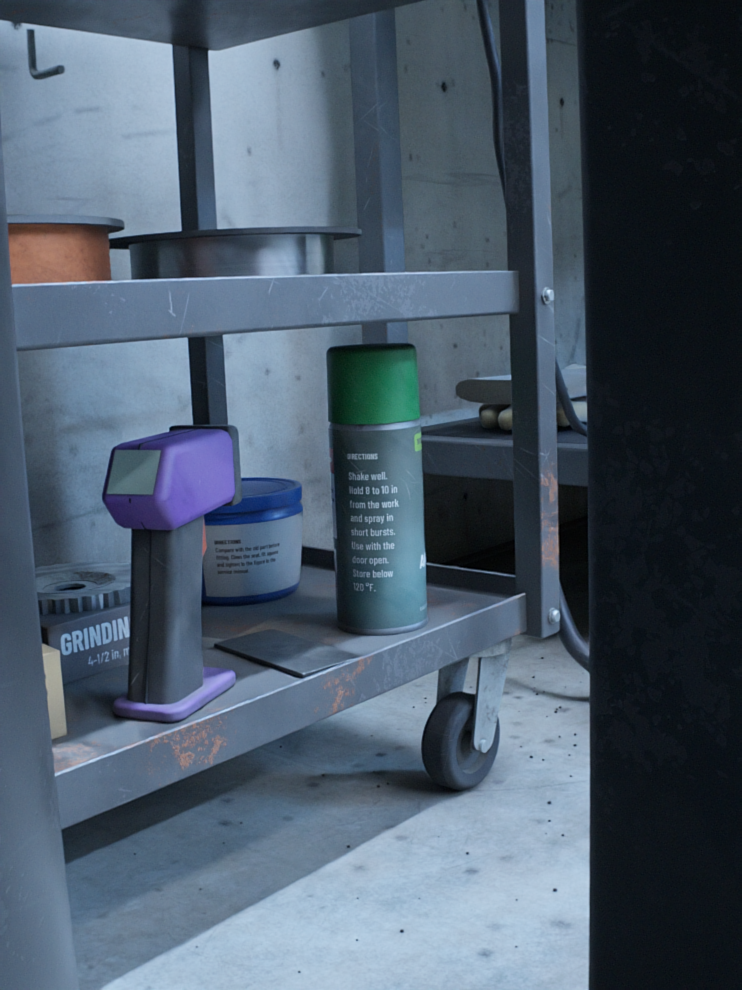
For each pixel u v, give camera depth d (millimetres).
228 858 785
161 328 591
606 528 200
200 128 1027
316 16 928
